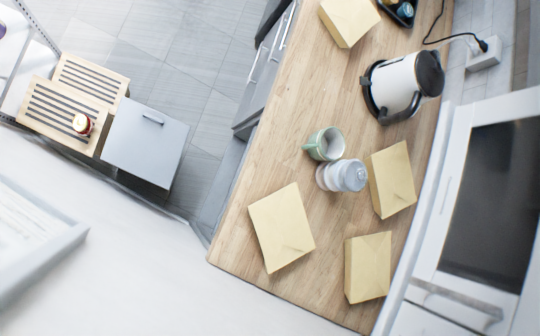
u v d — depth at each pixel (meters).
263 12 1.866
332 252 0.873
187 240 1.114
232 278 0.827
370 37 0.922
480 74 0.745
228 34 1.854
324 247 0.874
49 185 0.746
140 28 1.851
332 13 0.860
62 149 1.798
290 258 0.814
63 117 1.346
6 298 0.199
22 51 1.312
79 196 0.830
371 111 0.893
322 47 0.916
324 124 0.900
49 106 1.350
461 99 0.809
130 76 1.830
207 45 1.847
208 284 0.632
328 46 0.917
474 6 0.825
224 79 1.834
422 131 0.902
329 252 0.873
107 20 1.853
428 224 0.447
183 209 1.782
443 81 0.689
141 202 1.570
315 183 0.887
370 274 0.807
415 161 0.895
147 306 0.368
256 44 1.851
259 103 1.219
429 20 0.932
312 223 0.879
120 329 0.281
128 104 1.338
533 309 0.221
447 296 0.320
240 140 1.641
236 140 1.641
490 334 0.263
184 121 1.815
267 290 0.865
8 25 1.309
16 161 0.790
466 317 0.307
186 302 0.454
